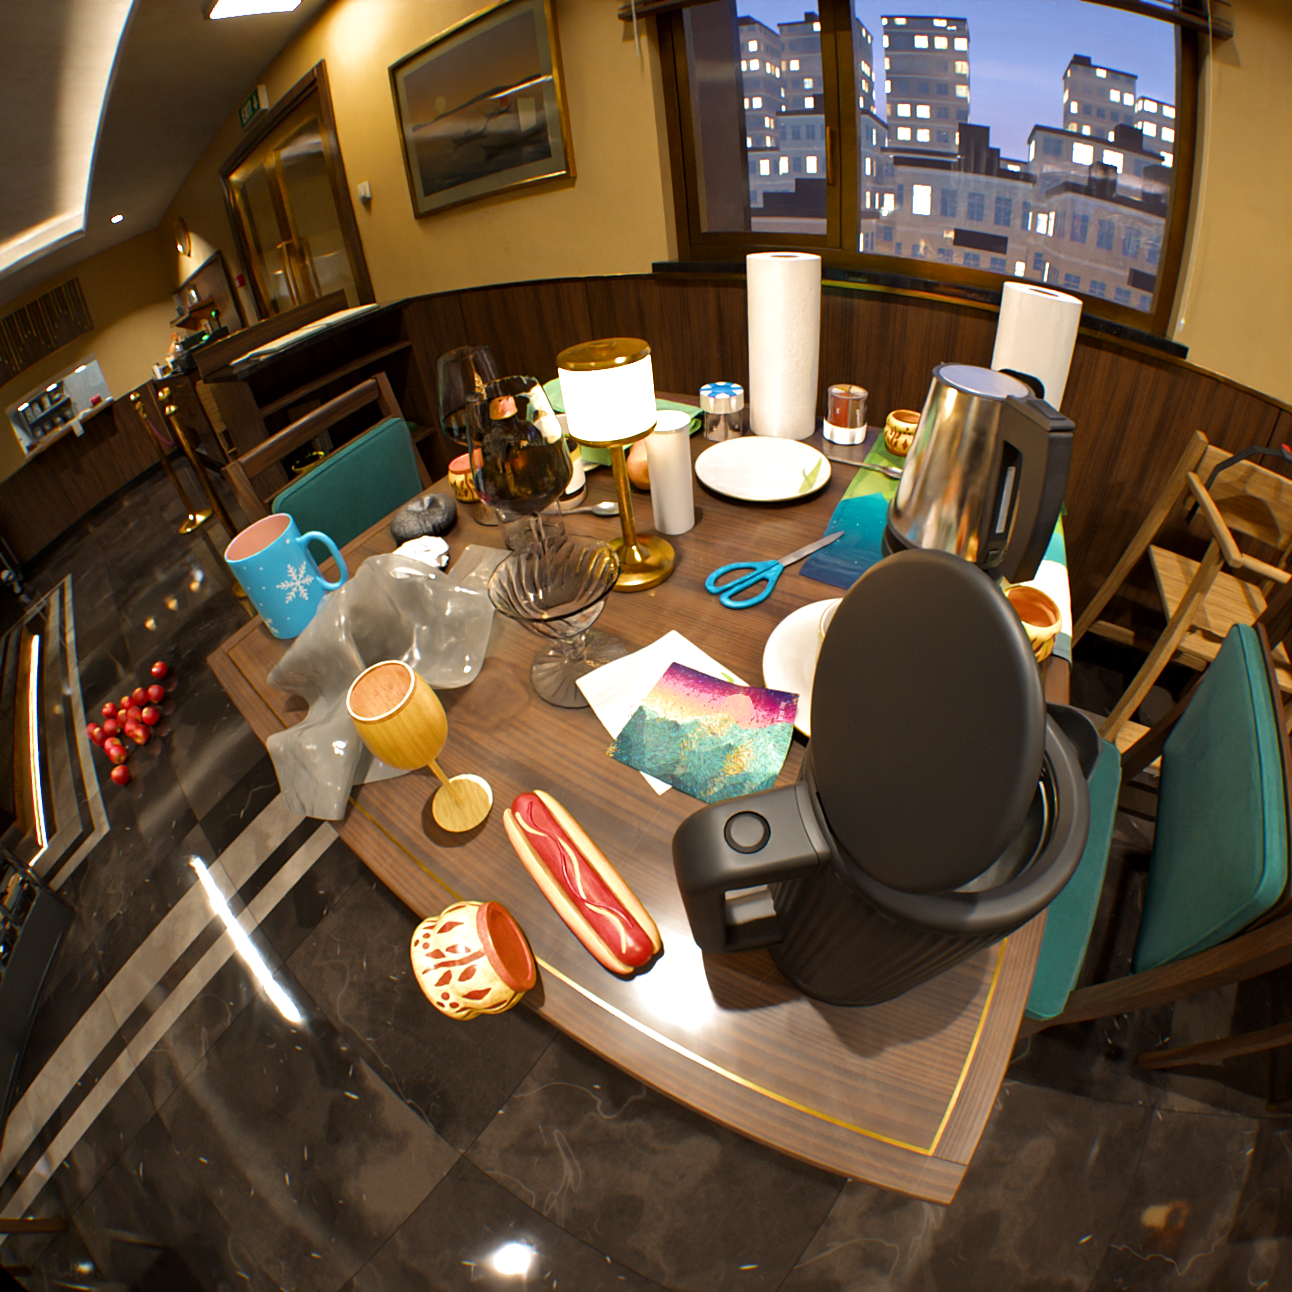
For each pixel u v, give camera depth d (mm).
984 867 98
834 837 161
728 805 176
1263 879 194
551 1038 773
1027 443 359
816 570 553
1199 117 412
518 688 468
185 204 2404
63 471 2954
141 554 2493
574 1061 739
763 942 242
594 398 422
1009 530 455
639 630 511
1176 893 314
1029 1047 623
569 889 302
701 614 520
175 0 506
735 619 511
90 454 3178
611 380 412
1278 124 278
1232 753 309
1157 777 968
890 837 129
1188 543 927
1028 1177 427
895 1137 182
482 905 269
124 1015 635
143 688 1467
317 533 526
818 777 170
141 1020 643
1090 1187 359
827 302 1149
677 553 598
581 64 987
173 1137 447
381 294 1969
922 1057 216
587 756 409
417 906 316
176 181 2158
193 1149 445
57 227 1733
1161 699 1136
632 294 1410
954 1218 411
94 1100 420
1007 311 507
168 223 2732
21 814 1000
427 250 1684
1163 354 751
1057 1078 557
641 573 555
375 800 384
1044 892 131
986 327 975
